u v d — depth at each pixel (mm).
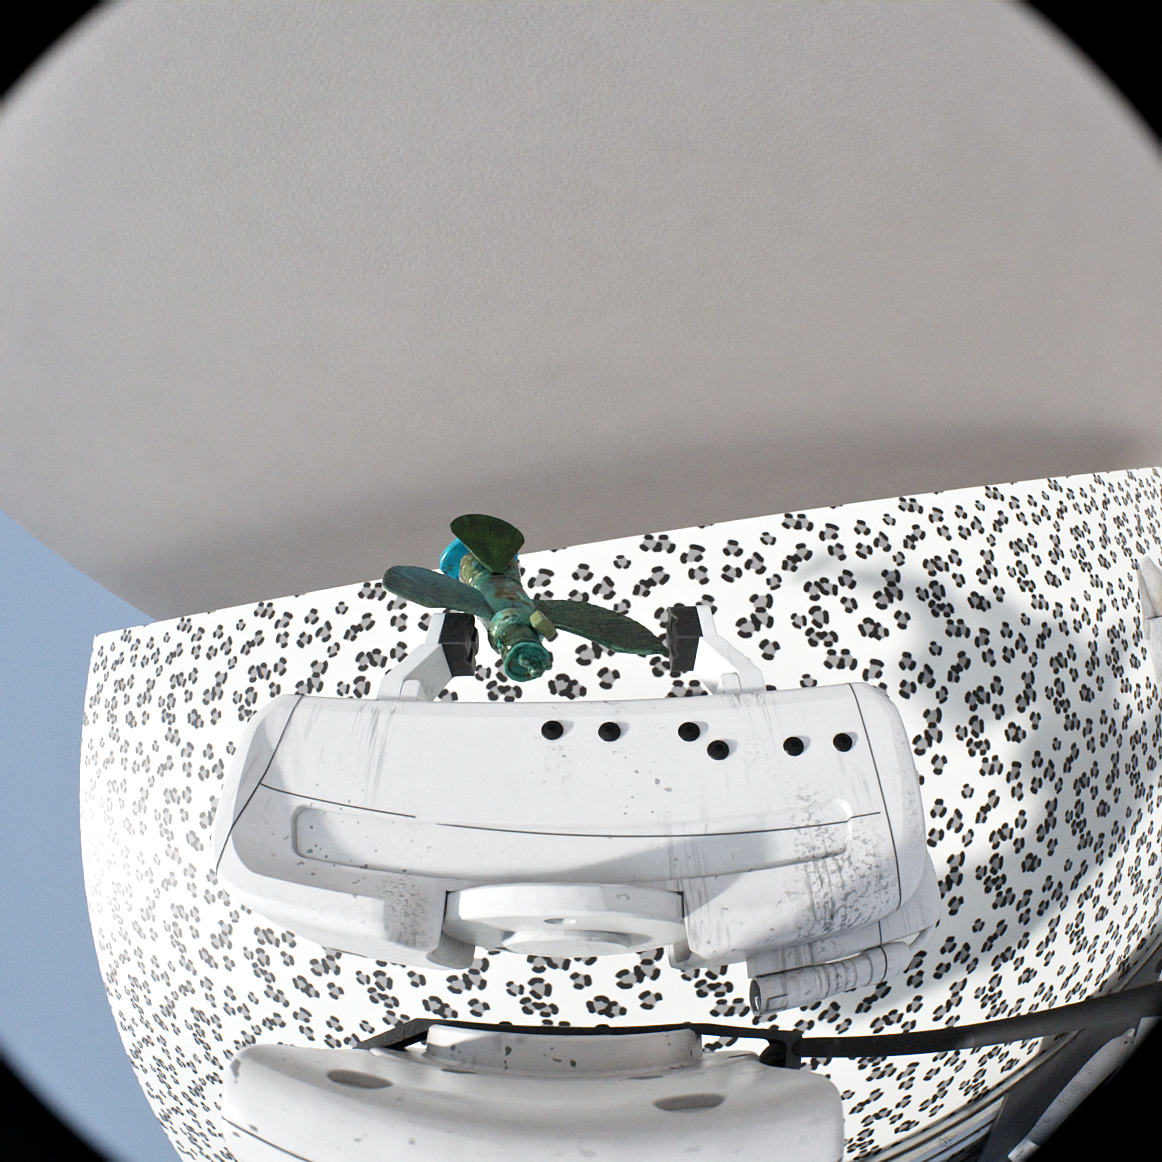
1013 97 88
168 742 370
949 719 296
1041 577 323
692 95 159
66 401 242
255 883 92
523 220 226
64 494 328
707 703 140
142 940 279
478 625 381
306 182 180
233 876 93
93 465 311
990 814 257
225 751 361
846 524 374
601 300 279
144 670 408
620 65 145
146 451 318
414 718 141
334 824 118
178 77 89
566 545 532
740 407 369
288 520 437
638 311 287
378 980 271
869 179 189
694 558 380
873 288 262
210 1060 220
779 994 85
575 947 102
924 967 218
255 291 231
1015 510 354
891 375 334
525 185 207
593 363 324
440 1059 68
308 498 414
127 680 406
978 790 268
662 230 236
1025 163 131
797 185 202
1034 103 80
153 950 275
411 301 263
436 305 269
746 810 114
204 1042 231
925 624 330
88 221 136
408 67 135
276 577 527
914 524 365
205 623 419
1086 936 165
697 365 330
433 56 132
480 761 130
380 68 132
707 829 114
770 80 144
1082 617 297
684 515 501
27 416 233
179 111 109
